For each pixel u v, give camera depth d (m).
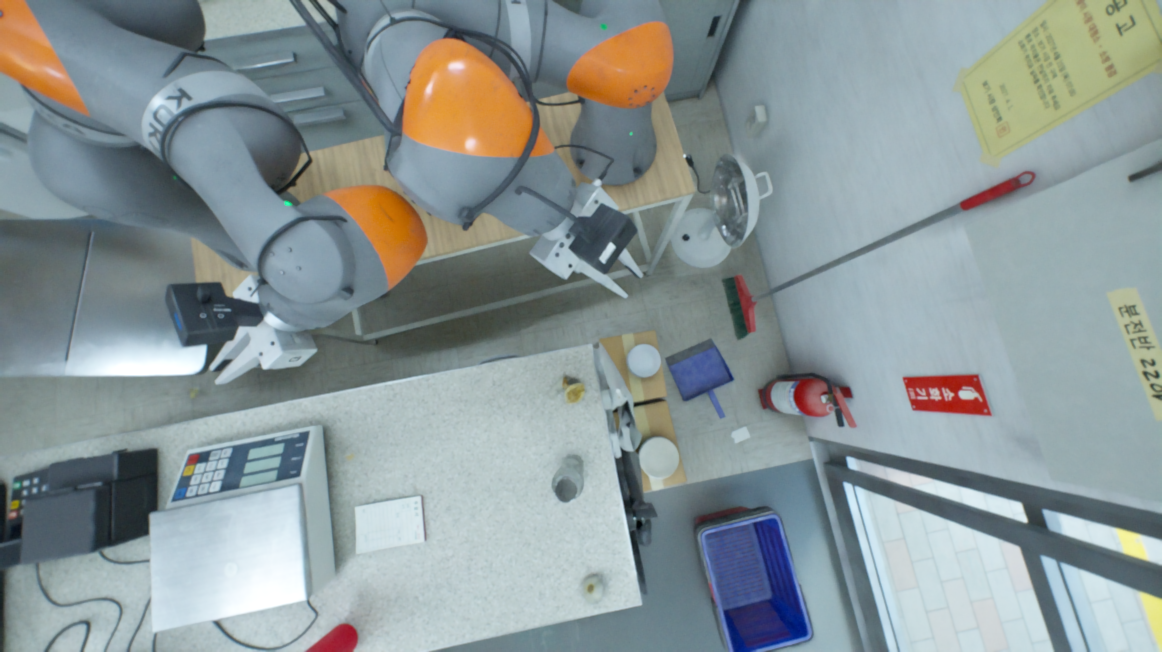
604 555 0.960
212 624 0.931
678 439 1.895
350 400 1.009
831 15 1.270
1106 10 0.674
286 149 0.498
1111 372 0.653
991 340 0.965
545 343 1.958
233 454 0.935
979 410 1.022
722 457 1.884
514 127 0.412
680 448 1.889
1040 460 0.908
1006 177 0.868
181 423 0.998
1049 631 0.991
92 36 0.423
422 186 0.418
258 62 1.435
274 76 1.531
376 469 0.985
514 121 0.410
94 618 0.931
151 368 1.456
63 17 0.418
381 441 0.995
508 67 0.721
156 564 0.839
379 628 0.933
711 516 1.778
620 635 1.768
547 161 0.455
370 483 0.980
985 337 0.978
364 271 0.471
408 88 0.398
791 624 1.579
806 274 1.448
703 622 1.778
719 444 1.893
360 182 1.149
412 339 1.955
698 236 1.988
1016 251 0.756
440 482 0.982
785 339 1.938
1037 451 0.910
